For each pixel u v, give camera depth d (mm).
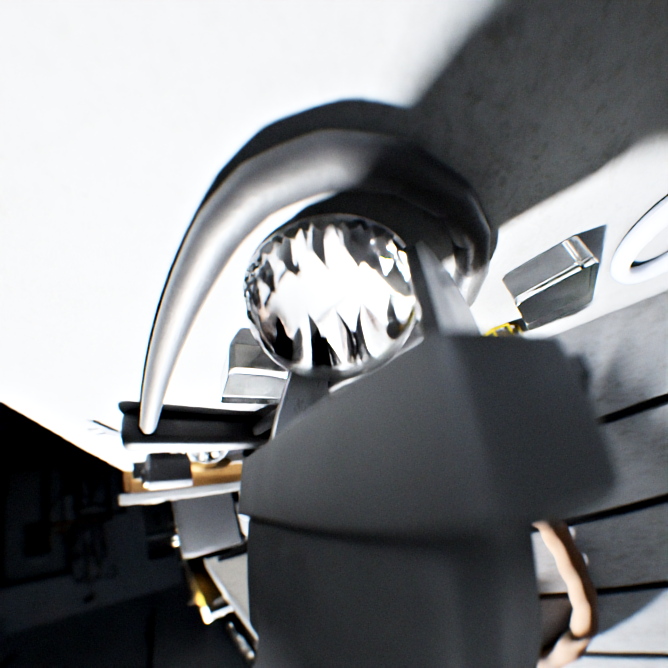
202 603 486
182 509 543
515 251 81
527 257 85
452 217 51
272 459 52
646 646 86
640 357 134
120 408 121
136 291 52
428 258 53
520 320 152
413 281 54
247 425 229
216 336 96
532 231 69
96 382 82
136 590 2070
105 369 77
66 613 1126
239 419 223
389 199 54
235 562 462
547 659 130
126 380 95
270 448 55
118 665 808
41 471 1546
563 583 162
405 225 65
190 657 1165
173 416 160
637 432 136
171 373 86
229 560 475
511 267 92
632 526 128
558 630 150
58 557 1395
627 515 133
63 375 63
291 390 105
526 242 75
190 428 171
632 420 140
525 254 83
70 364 60
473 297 94
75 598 1305
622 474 143
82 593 1409
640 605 103
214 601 528
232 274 66
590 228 62
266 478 52
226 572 396
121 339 67
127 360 81
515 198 54
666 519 107
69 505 1717
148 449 140
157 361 71
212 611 481
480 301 121
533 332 179
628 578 119
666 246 63
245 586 333
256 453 65
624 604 114
